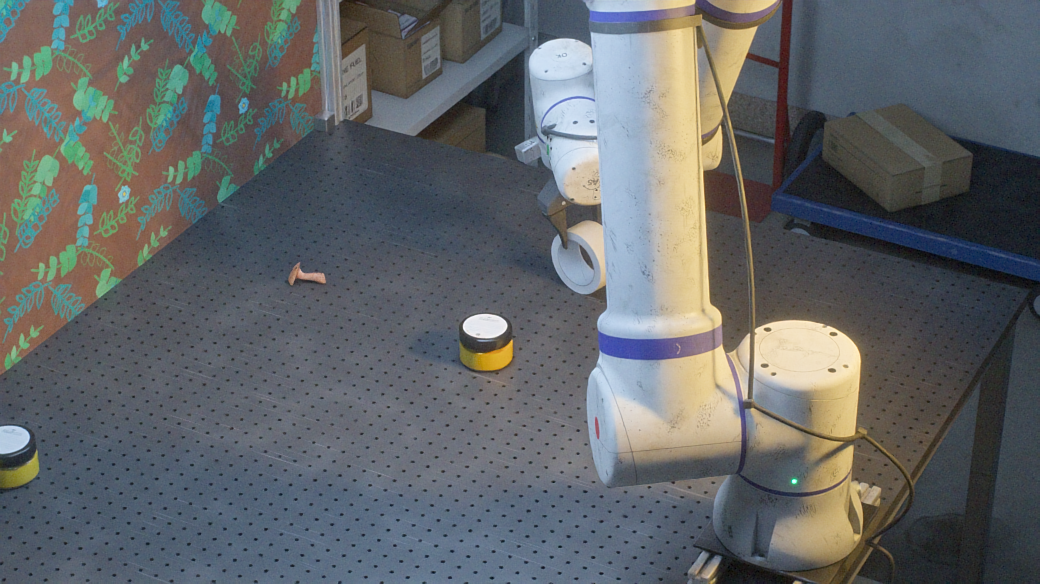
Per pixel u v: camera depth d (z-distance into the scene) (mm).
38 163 3480
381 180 4029
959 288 3721
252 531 3200
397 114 5026
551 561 3141
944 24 5630
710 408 2948
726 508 3097
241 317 3660
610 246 2940
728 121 2898
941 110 5746
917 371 3522
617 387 2948
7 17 3329
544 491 3277
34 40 3398
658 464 2954
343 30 4869
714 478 3297
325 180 4030
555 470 3315
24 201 3473
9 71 3364
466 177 4036
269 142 4062
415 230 3884
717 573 3098
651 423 2935
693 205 2916
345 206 3953
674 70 2868
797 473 3003
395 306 3685
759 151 5955
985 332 3612
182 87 3776
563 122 3393
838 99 5879
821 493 3028
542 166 5895
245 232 3882
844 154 5472
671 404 2933
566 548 3165
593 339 3602
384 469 3319
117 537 3190
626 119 2879
